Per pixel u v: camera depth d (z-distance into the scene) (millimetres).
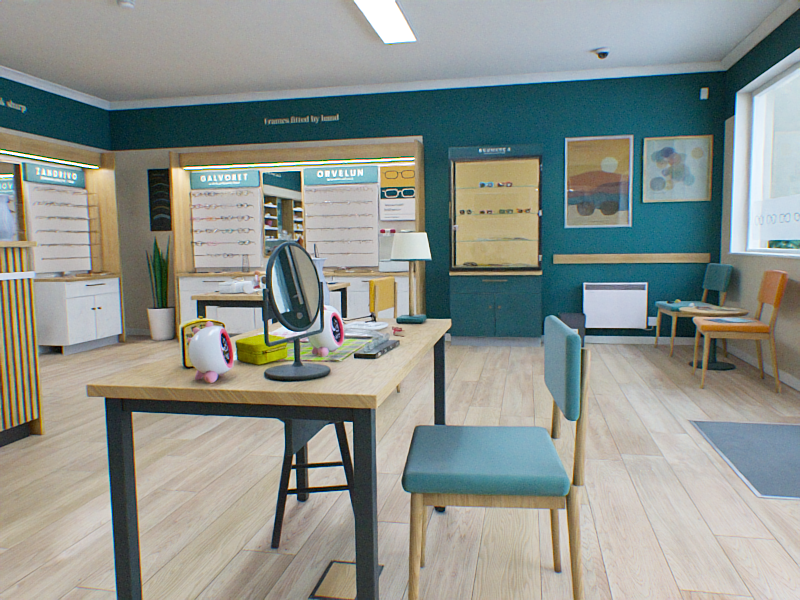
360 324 2099
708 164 5871
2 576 1957
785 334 4428
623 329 6174
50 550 2121
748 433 3271
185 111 6893
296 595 1828
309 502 2486
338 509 2417
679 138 5886
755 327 4135
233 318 6582
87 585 1898
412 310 2272
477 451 1683
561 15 4504
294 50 5227
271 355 1532
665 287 6057
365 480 1249
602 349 5879
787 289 4397
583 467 1505
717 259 5939
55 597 1836
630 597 1794
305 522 2308
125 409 1351
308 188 6625
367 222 6530
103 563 2030
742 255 5320
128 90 6484
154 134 6995
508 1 4227
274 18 4483
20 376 3282
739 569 1938
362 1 4111
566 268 6229
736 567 1950
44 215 6064
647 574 1916
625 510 2372
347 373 1398
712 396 4067
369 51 5284
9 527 2301
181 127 6921
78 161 6243
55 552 2107
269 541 2164
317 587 1864
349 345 1758
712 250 5940
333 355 1603
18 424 3341
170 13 4358
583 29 4809
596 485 2618
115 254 6645
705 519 2286
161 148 6994
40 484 2716
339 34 4844
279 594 1835
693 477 2691
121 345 6527
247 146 6786
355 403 1206
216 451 3119
